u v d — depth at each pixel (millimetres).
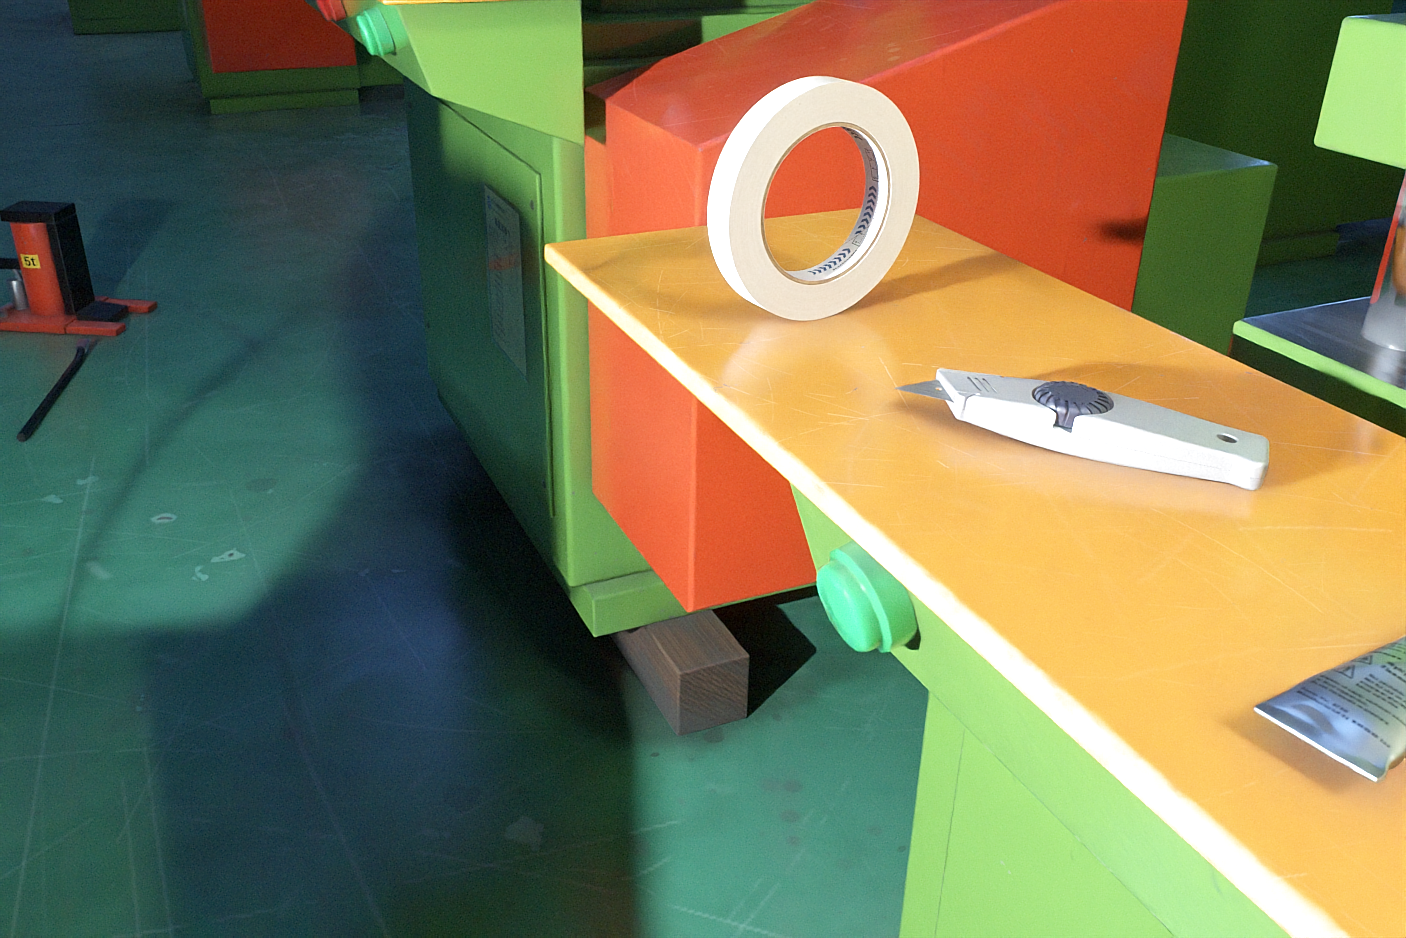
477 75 1174
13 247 3377
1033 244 1273
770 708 1640
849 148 1139
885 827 1446
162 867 1377
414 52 1145
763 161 585
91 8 6724
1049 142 1227
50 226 2750
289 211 3724
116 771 1516
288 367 2652
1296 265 3366
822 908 1336
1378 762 323
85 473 2209
